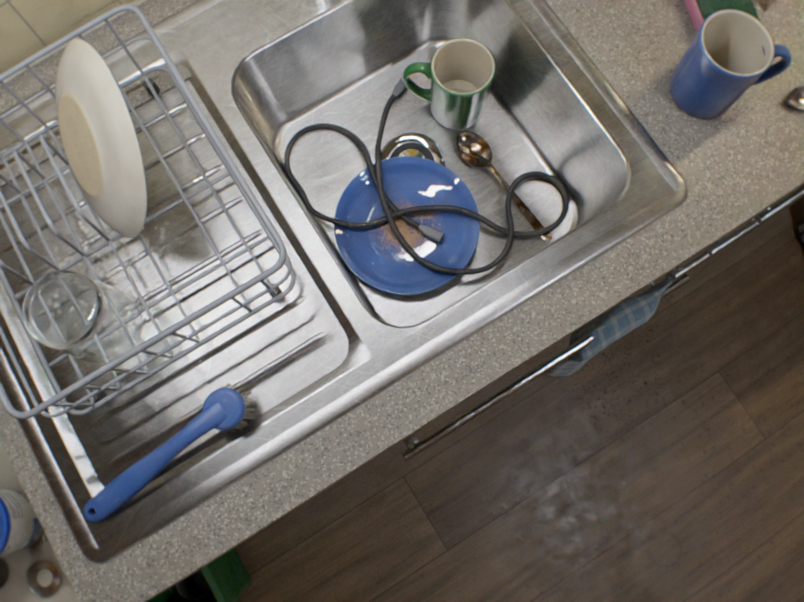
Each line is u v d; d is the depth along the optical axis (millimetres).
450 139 904
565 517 1522
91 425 687
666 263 707
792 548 1493
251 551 1520
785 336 1598
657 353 1596
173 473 672
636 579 1490
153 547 657
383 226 873
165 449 645
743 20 670
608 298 700
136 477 648
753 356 1590
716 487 1528
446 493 1538
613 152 746
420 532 1521
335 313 706
